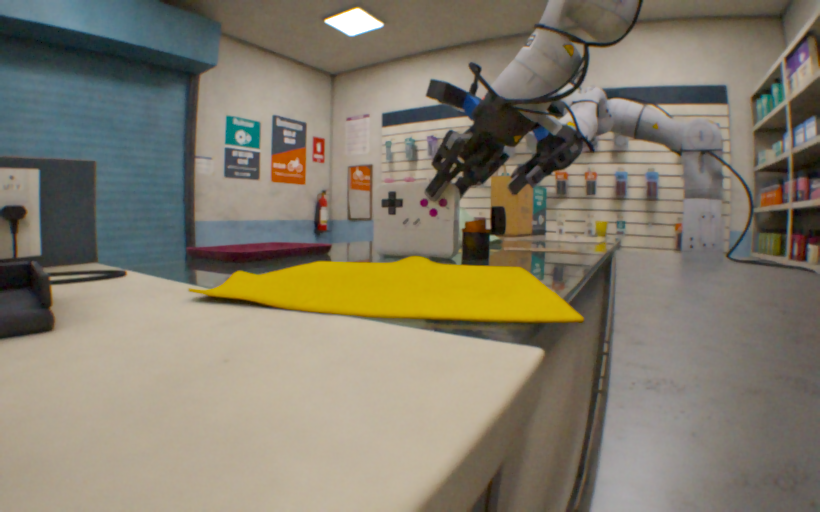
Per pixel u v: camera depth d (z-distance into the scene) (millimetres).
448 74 3703
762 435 97
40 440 73
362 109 4295
